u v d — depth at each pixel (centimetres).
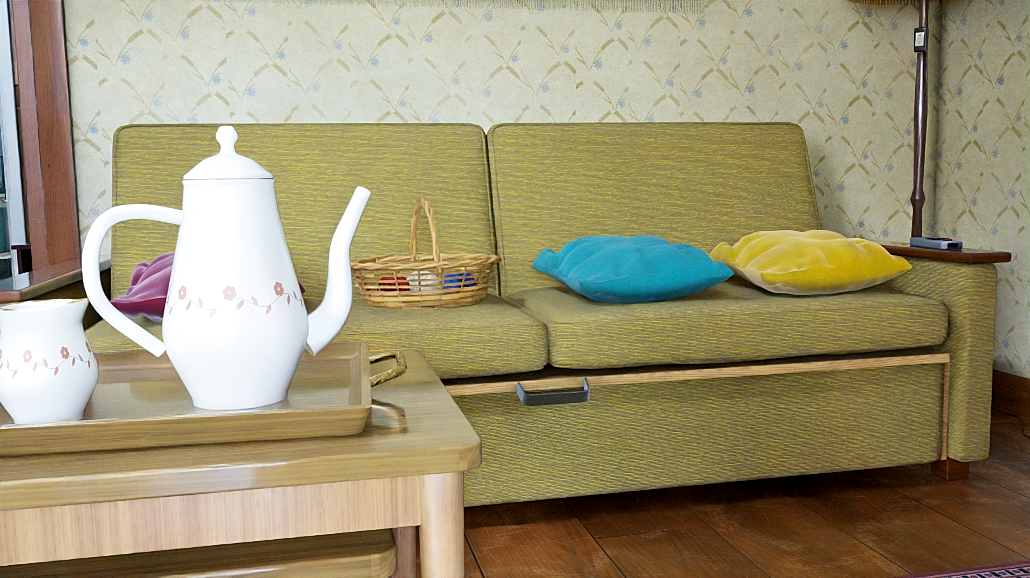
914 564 167.3
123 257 208.2
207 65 252.7
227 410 73.0
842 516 191.8
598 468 189.0
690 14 281.6
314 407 66.8
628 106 280.4
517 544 179.9
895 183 303.3
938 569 164.9
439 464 64.4
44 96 243.2
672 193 239.4
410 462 64.0
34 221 247.3
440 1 264.4
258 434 66.3
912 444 205.0
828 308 192.0
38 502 58.9
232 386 72.3
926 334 196.7
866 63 296.4
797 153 250.6
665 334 183.5
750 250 213.5
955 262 206.3
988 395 205.4
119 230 209.8
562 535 184.1
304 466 62.4
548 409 185.1
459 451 64.7
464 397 181.2
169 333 72.0
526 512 197.4
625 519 192.2
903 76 299.8
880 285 231.7
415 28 263.9
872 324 193.6
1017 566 164.2
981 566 164.6
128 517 62.3
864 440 202.1
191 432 65.3
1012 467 222.1
